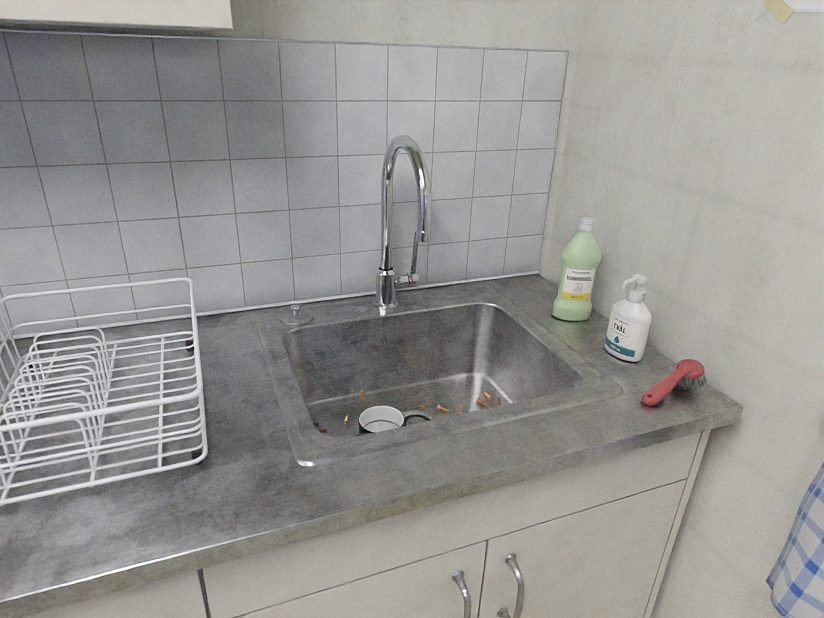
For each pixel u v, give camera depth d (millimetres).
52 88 870
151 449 747
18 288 968
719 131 896
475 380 1243
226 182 1023
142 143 947
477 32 1087
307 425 801
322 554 732
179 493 677
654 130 1020
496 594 917
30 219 932
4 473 697
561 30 1149
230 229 1060
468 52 1088
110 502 660
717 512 999
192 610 689
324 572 747
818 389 802
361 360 1150
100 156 932
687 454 955
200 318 1098
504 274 1344
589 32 1144
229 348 996
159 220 1007
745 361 907
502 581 908
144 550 600
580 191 1236
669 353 1056
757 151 841
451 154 1164
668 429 835
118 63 888
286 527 637
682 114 958
